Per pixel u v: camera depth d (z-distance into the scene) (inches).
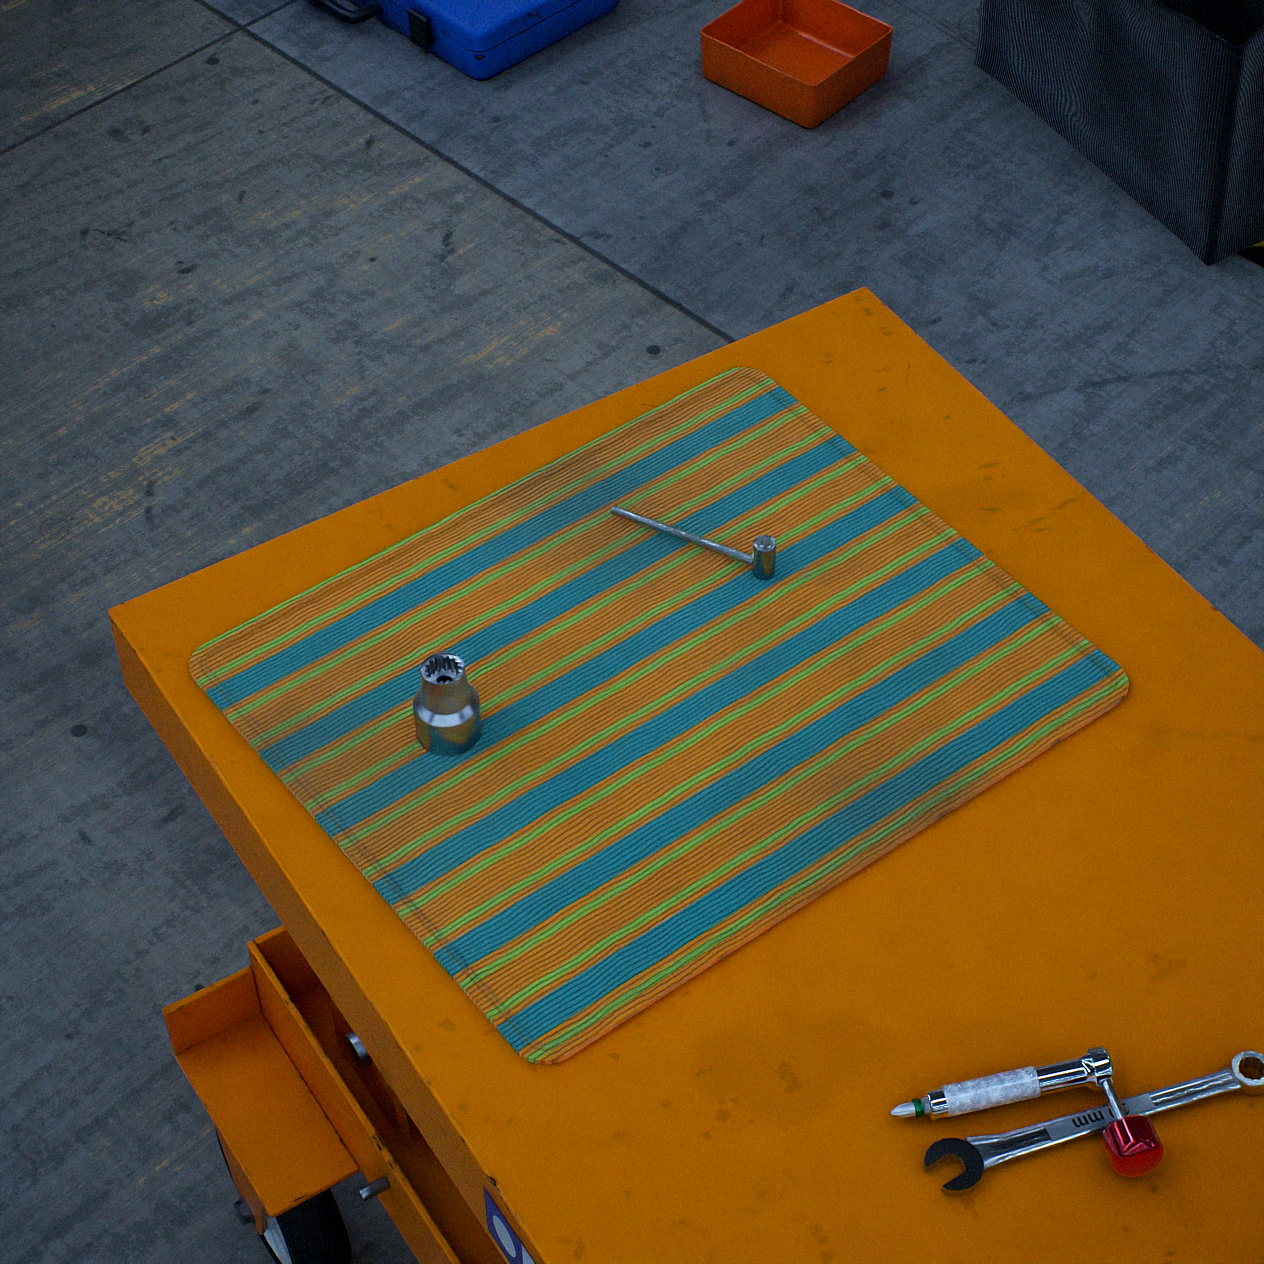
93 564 77.95
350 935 42.73
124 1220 62.56
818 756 45.14
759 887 43.17
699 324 85.38
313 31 97.28
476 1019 41.55
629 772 44.93
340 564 48.68
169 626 47.61
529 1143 39.96
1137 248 87.88
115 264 87.82
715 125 92.97
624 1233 38.87
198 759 46.12
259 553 48.90
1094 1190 39.31
